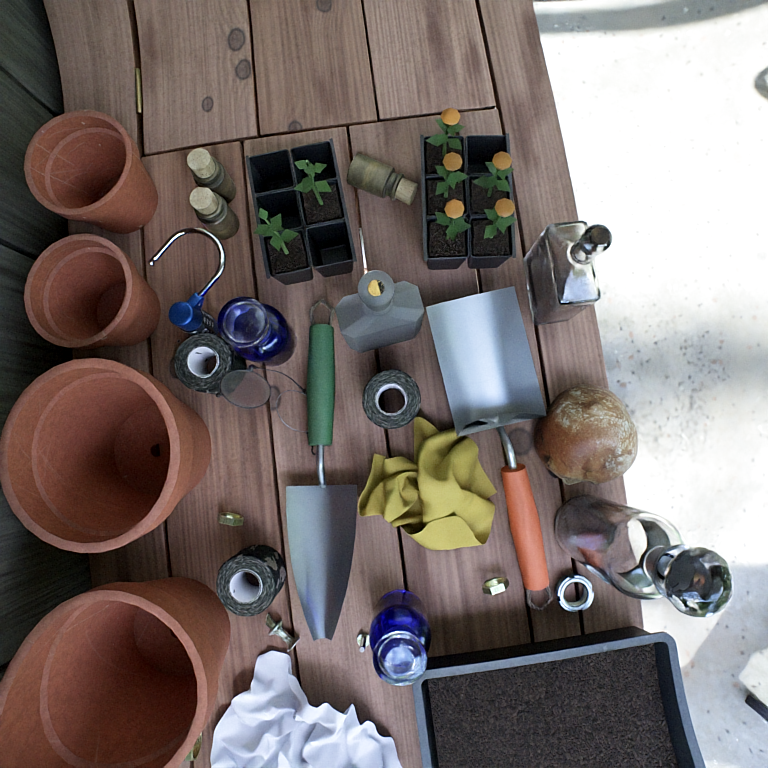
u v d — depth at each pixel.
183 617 0.417
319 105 0.598
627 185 1.501
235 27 0.611
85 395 0.477
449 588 0.541
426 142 0.539
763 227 1.485
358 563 0.544
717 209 1.491
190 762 0.526
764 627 1.368
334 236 0.557
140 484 0.547
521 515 0.501
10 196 0.529
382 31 0.608
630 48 1.548
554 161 0.588
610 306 1.464
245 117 0.597
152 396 0.423
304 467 0.555
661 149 1.512
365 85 0.600
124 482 0.544
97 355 0.570
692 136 1.516
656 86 1.534
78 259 0.508
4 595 0.458
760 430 1.423
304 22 0.610
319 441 0.517
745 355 1.446
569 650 0.476
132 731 0.450
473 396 0.553
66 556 0.547
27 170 0.489
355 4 0.612
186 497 0.553
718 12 1.555
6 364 0.495
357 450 0.556
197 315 0.509
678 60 1.543
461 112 0.596
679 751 0.481
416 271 0.576
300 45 0.607
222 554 0.547
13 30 0.594
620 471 0.508
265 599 0.493
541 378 0.563
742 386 1.437
